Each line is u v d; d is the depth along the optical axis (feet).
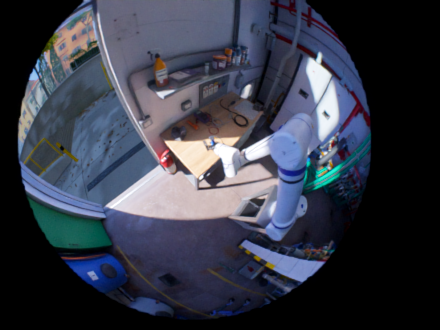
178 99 3.376
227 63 2.805
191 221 4.531
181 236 4.064
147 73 2.128
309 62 2.253
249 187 5.364
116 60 1.417
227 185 5.532
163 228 4.276
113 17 0.652
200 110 4.432
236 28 2.435
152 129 3.410
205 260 3.224
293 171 0.879
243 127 3.886
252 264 2.660
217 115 4.254
